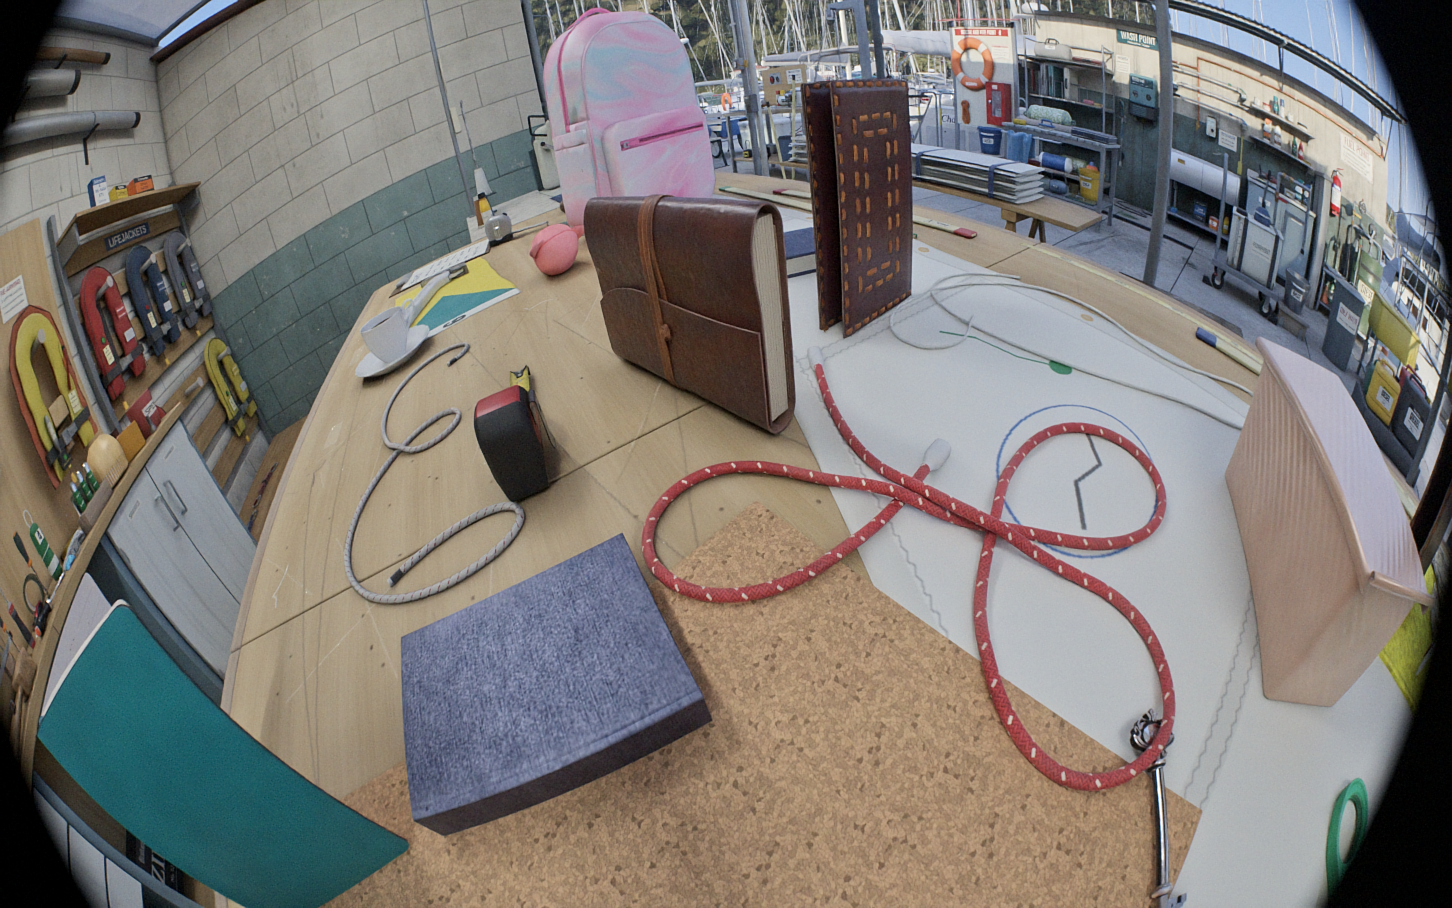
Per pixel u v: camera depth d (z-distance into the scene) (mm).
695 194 951
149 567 629
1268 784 63
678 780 184
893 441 337
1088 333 402
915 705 189
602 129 793
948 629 218
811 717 197
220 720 83
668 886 146
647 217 345
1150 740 124
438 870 146
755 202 279
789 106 4766
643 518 323
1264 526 147
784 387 359
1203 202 2727
